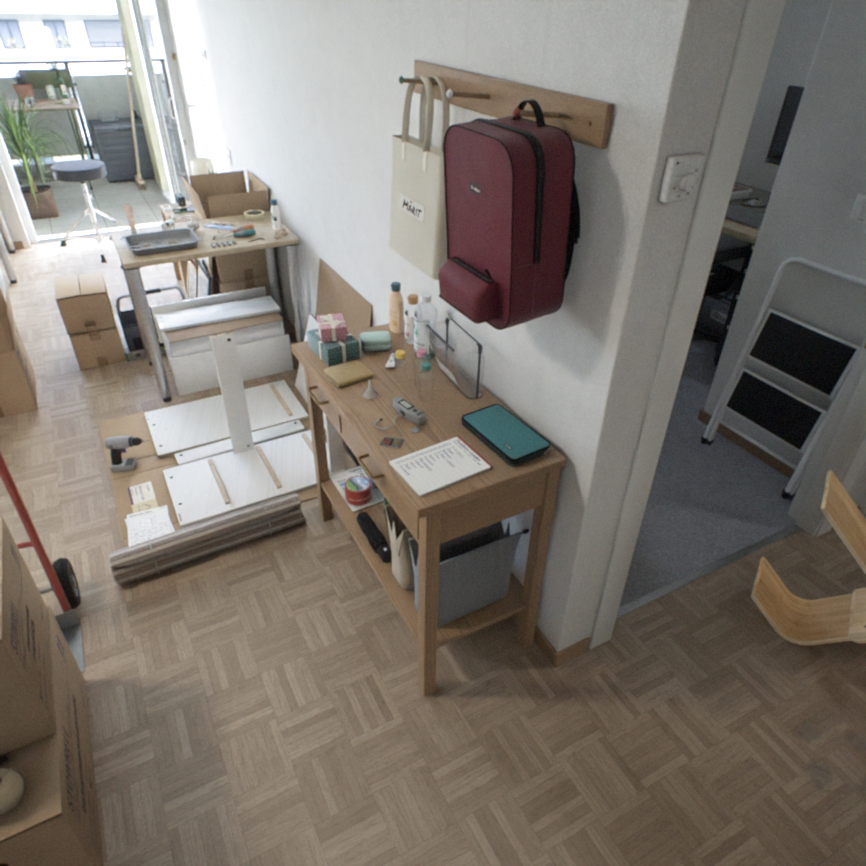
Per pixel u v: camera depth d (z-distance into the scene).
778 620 2.130
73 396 3.259
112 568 2.204
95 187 6.352
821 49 2.267
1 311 3.237
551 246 1.346
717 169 1.252
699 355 3.701
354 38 2.132
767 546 2.461
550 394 1.668
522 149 1.216
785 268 2.561
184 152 4.213
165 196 6.151
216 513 2.537
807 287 2.520
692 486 2.744
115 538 2.450
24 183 6.410
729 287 3.424
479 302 1.387
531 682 1.972
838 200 2.340
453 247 1.515
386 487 1.728
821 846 1.622
